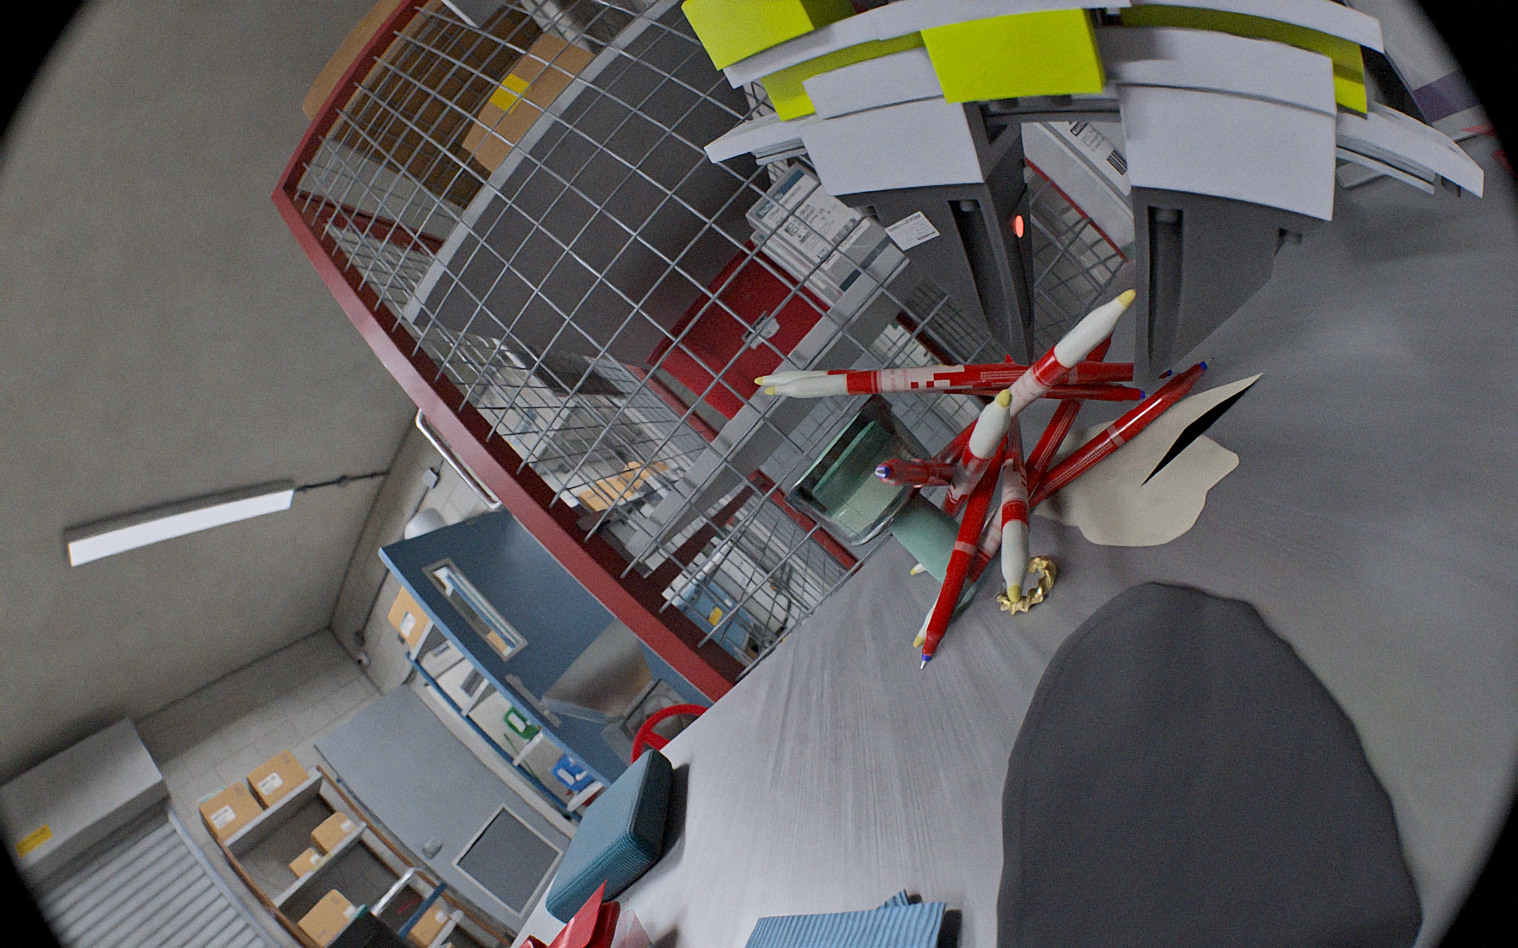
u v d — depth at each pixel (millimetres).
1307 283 75
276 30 561
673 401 1362
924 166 91
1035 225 509
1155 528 98
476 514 2859
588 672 1323
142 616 1247
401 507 2967
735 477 717
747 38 80
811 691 215
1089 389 143
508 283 591
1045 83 53
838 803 128
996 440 110
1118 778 59
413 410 2775
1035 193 454
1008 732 96
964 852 78
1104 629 88
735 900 120
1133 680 71
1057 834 61
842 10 75
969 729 109
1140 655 73
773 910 104
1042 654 107
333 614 3305
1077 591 112
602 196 606
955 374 152
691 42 461
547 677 2040
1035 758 80
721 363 864
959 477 141
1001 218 95
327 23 700
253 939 1005
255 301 1262
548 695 1234
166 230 689
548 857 2954
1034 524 157
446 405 460
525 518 462
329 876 1831
